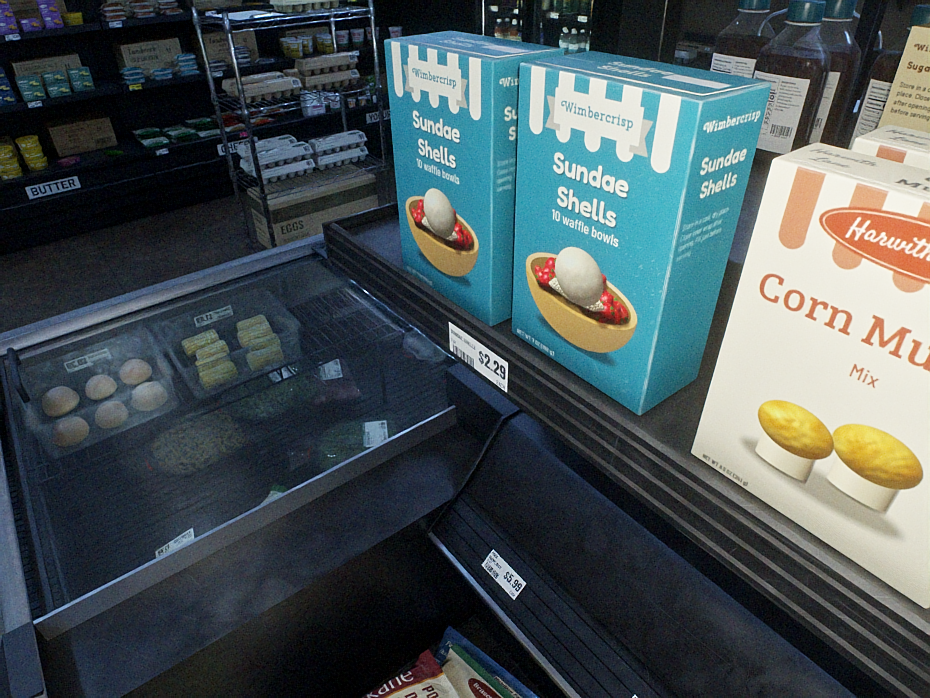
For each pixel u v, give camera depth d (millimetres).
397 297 564
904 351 248
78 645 777
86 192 3784
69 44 3997
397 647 1092
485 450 966
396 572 975
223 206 4255
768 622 671
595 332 405
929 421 250
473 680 1002
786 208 267
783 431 311
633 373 390
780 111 774
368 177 3159
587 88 334
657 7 620
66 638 785
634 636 758
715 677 688
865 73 1440
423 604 1078
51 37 3918
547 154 378
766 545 320
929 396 246
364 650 1026
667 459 359
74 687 732
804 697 628
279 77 2852
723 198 337
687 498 356
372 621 998
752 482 341
